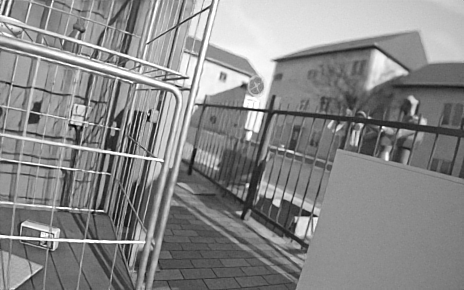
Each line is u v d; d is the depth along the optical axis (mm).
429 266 628
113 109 1633
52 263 933
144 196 1310
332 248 882
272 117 2486
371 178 811
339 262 850
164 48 1709
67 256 1005
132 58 680
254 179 2526
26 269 827
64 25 1442
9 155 1437
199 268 1512
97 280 919
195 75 756
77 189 1639
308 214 2618
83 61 610
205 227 2143
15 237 610
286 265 1812
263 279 1557
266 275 1613
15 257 868
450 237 600
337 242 870
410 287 656
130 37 1598
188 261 1559
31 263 866
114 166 1446
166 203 787
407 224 697
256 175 2528
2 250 880
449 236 603
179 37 1723
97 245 1151
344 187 885
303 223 2375
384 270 725
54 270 898
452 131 1191
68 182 1604
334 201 908
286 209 2866
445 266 595
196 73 755
